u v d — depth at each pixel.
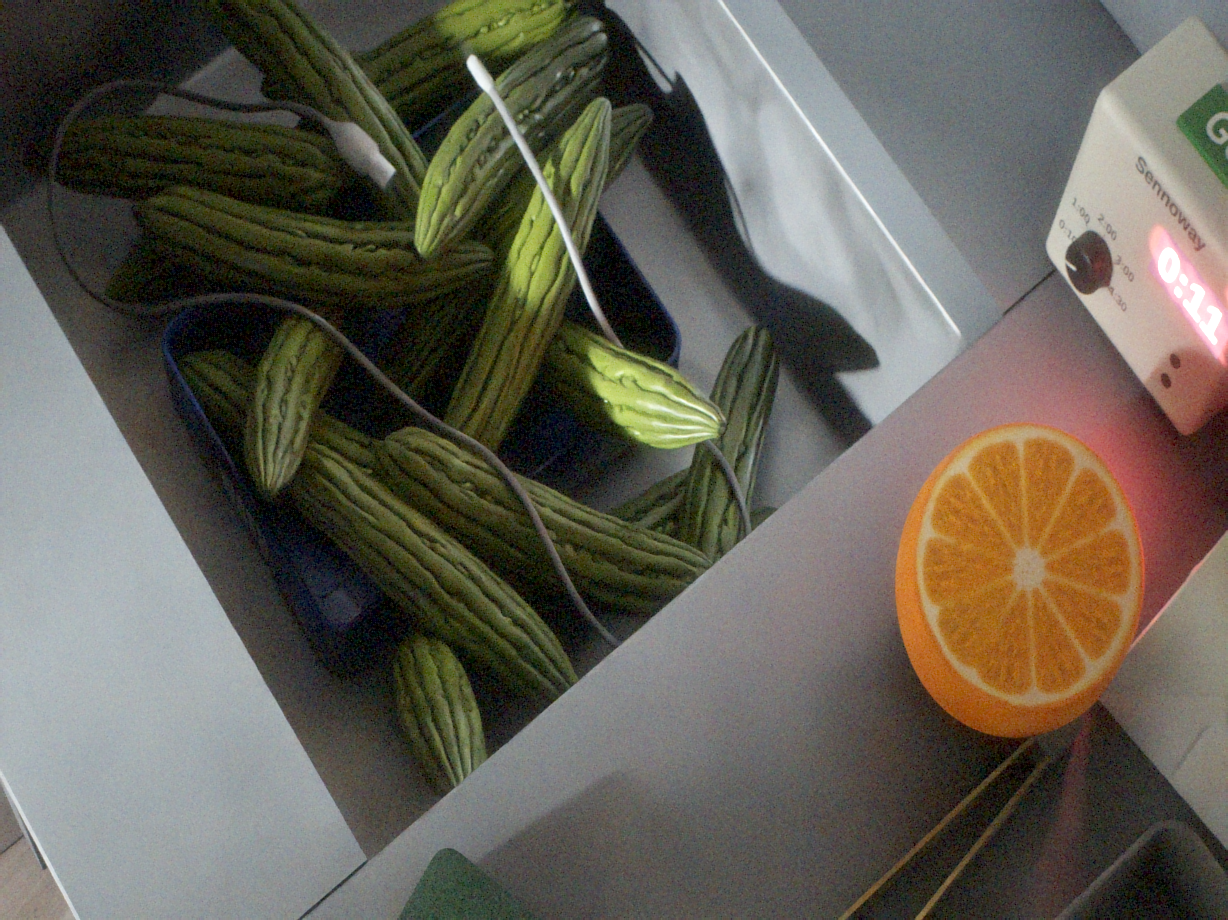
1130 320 0.870
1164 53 0.827
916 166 0.918
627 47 1.092
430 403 1.082
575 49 1.062
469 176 1.003
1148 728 0.832
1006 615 0.782
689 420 0.955
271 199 1.039
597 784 0.830
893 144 0.921
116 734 0.833
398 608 1.015
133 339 1.094
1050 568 0.784
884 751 0.836
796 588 0.857
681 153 1.093
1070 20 0.942
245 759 0.831
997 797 0.831
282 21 1.032
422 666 0.923
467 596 0.958
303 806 0.825
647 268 1.111
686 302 1.105
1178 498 0.871
